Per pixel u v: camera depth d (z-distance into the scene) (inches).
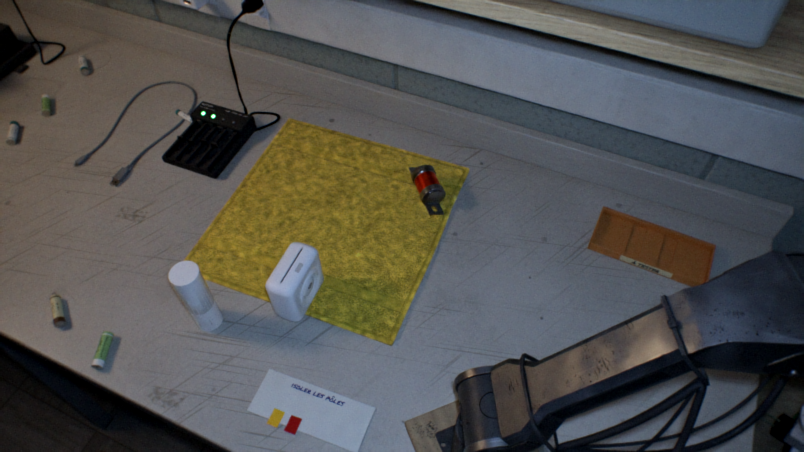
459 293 32.70
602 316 31.74
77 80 44.31
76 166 38.73
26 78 44.55
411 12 32.38
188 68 45.01
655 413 19.10
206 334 31.30
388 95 39.40
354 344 30.88
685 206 35.72
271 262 33.87
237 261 33.93
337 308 32.01
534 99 32.77
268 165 38.50
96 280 33.42
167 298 32.67
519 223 35.63
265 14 36.57
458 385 23.72
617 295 32.52
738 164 32.80
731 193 33.83
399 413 28.63
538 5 21.94
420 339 31.02
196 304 29.17
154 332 31.40
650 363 18.14
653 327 18.41
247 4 35.73
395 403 28.94
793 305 16.74
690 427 18.83
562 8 21.81
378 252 34.21
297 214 35.99
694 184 34.28
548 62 30.62
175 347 30.86
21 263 34.17
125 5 45.13
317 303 32.21
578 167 37.05
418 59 34.14
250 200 36.70
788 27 21.04
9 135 39.90
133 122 41.39
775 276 17.37
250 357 30.48
